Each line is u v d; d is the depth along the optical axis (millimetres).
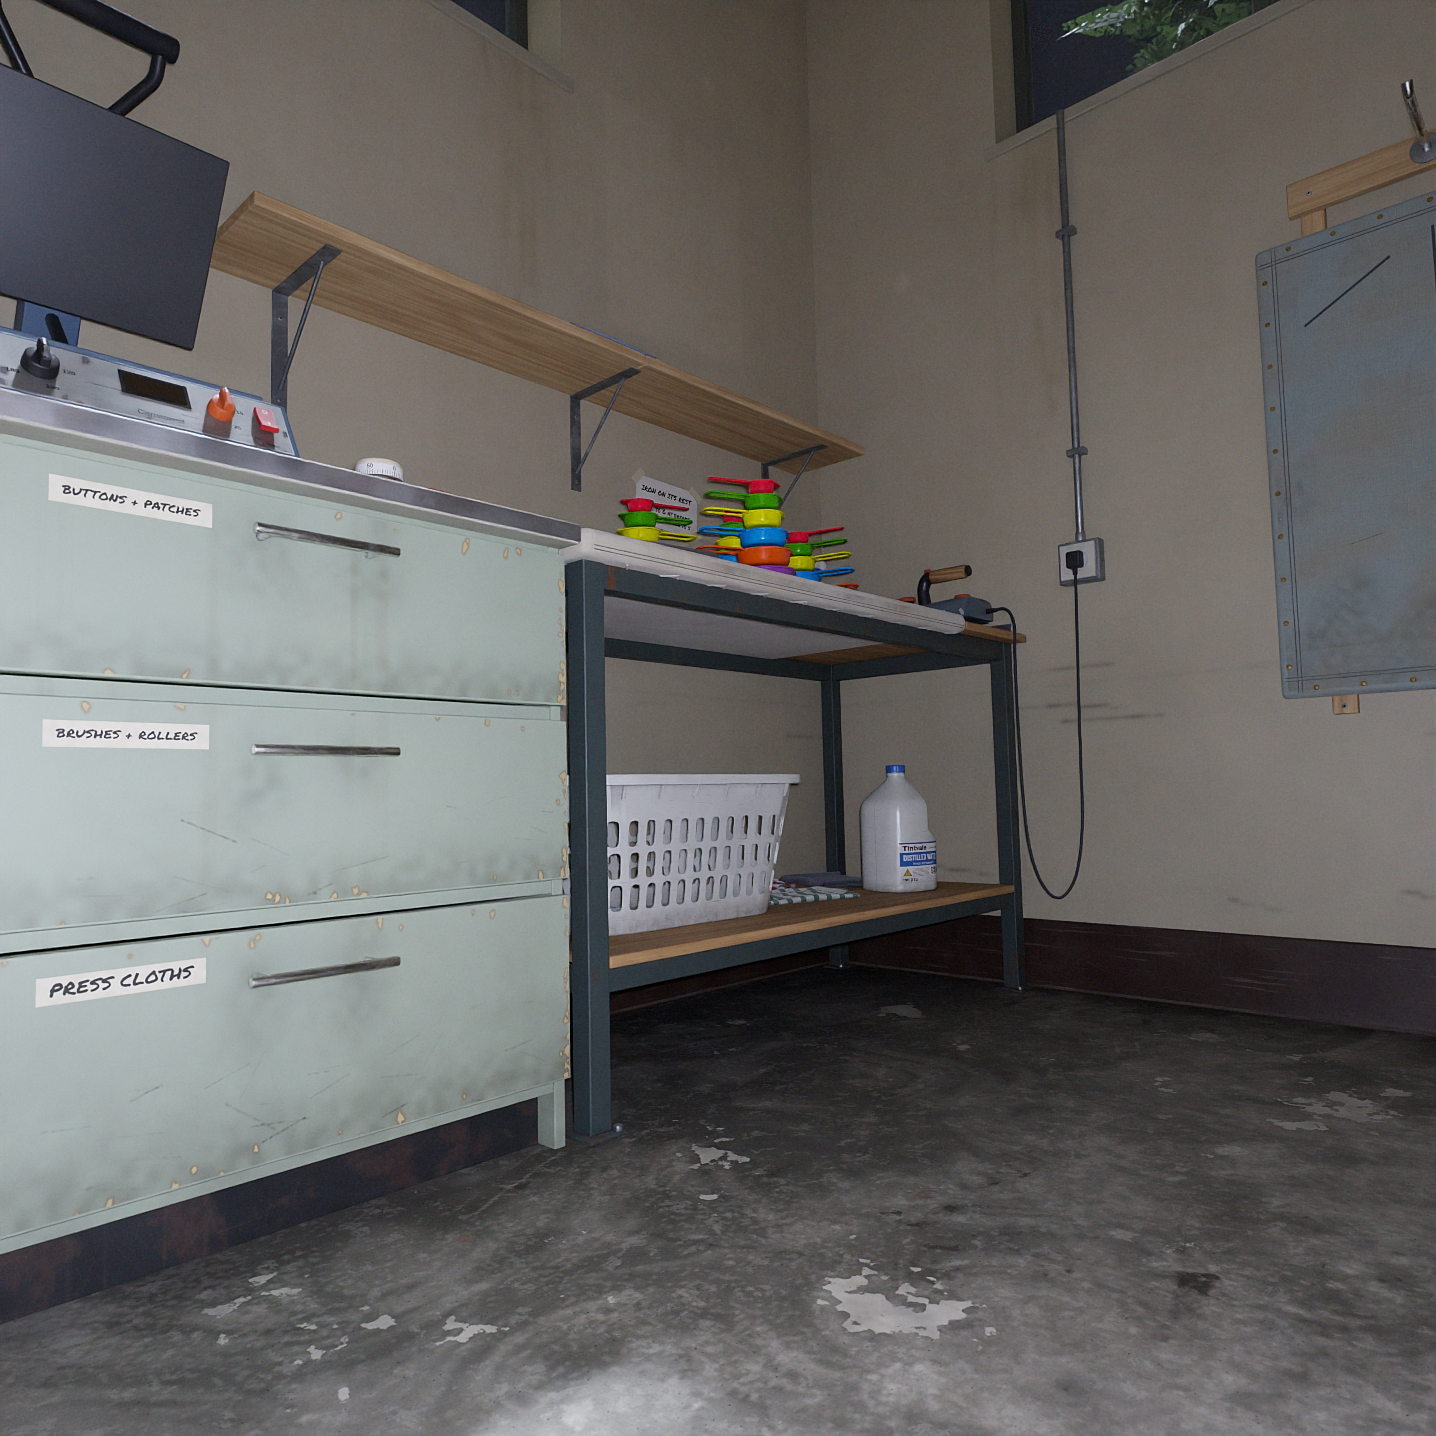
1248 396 2129
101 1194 952
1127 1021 2033
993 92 2576
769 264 2809
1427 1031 1869
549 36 2316
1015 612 2481
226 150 1707
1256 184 2134
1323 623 1968
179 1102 1007
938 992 2365
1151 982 2219
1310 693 1981
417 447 1943
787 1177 1249
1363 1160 1263
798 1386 809
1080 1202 1154
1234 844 2117
